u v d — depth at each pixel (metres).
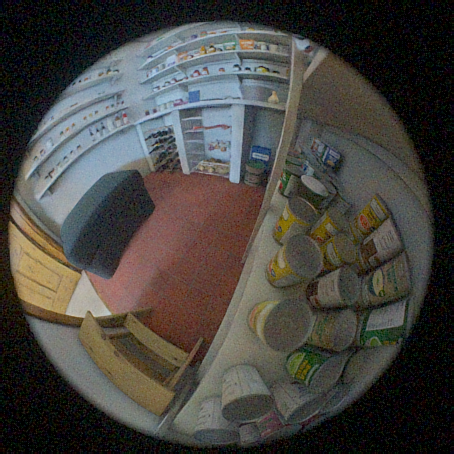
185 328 0.548
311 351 0.106
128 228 0.796
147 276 0.716
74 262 0.344
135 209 0.822
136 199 0.802
